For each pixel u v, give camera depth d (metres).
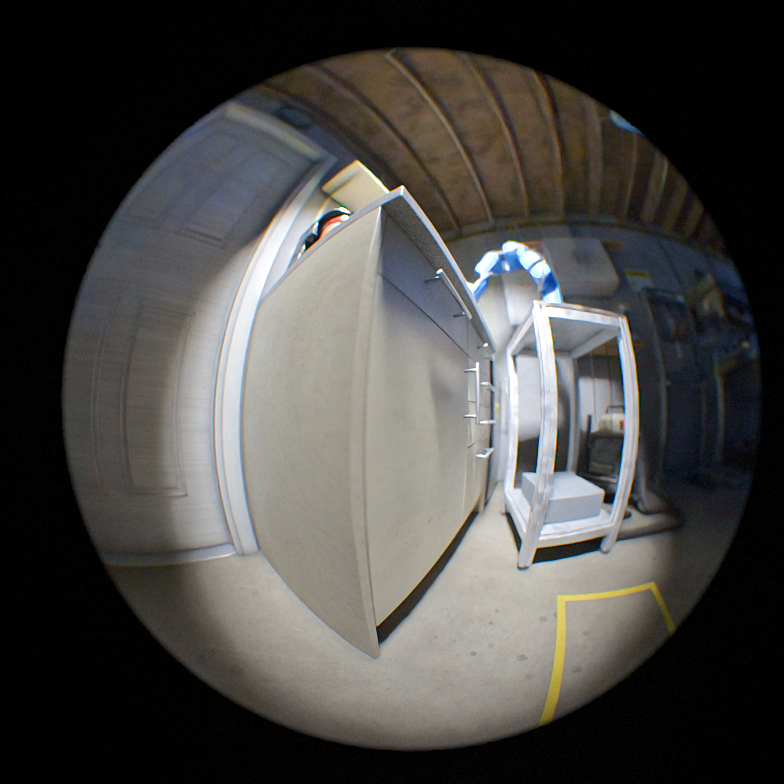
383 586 0.216
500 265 0.892
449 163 0.894
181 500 0.279
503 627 0.227
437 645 0.204
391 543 0.241
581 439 1.104
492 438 0.986
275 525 0.318
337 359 0.214
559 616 0.195
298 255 0.464
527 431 1.336
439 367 0.389
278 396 0.300
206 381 0.413
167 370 0.279
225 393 0.421
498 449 1.249
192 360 0.362
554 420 0.464
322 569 0.221
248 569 0.324
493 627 0.235
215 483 0.402
